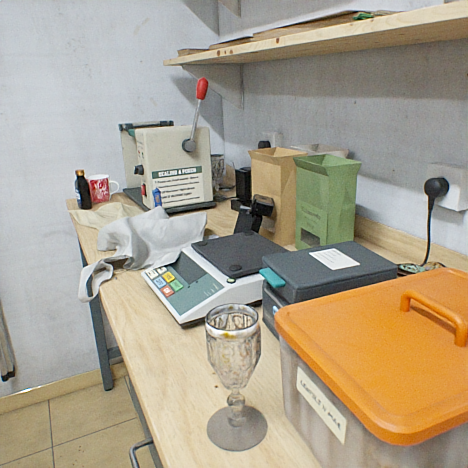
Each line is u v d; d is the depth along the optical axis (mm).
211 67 1573
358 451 395
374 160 1073
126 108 1675
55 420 1760
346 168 919
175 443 513
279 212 1083
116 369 1985
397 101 973
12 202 1592
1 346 1728
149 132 1288
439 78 865
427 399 369
